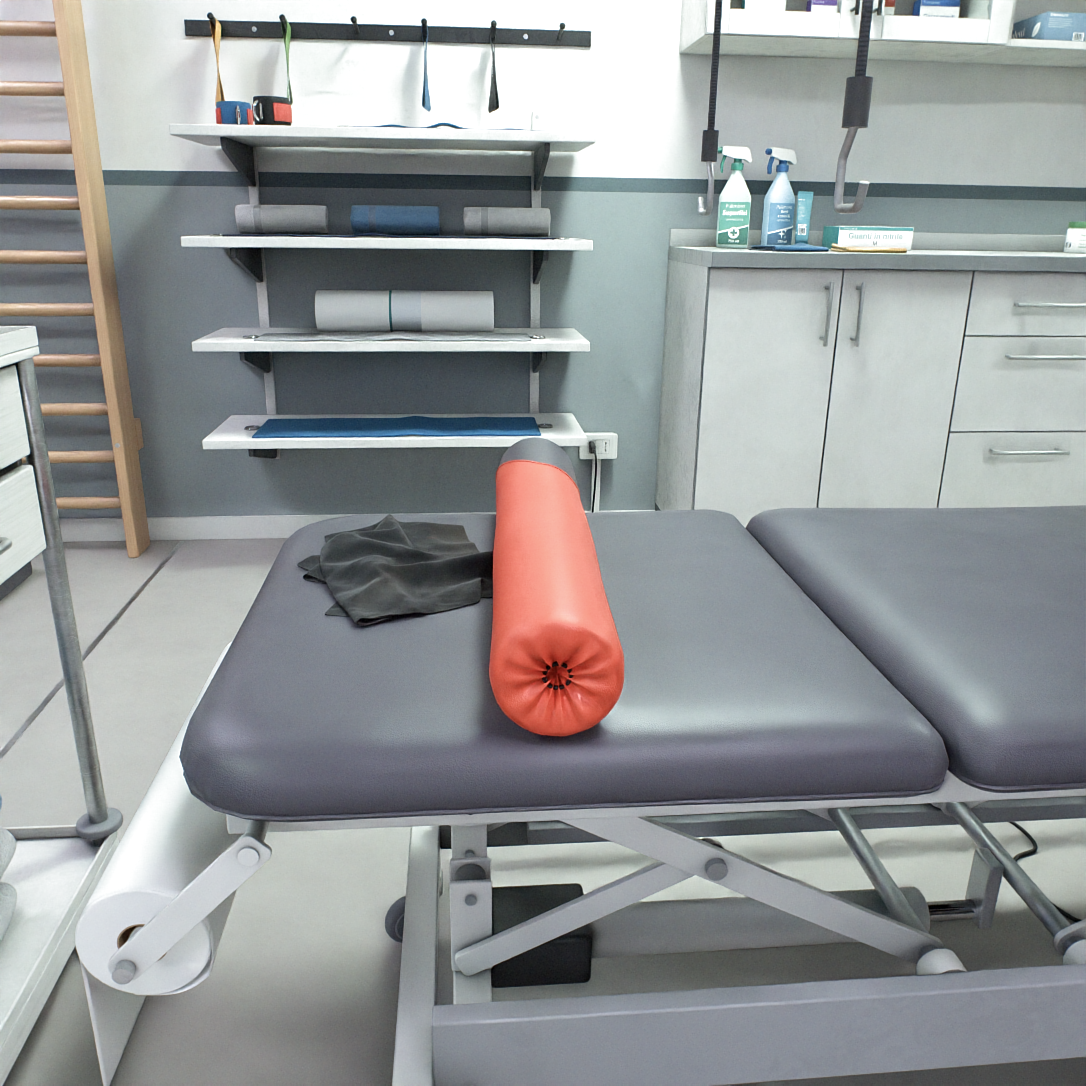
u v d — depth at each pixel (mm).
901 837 1530
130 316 2681
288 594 943
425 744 687
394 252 2689
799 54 2562
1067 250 2715
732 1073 926
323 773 668
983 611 919
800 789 701
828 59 2622
